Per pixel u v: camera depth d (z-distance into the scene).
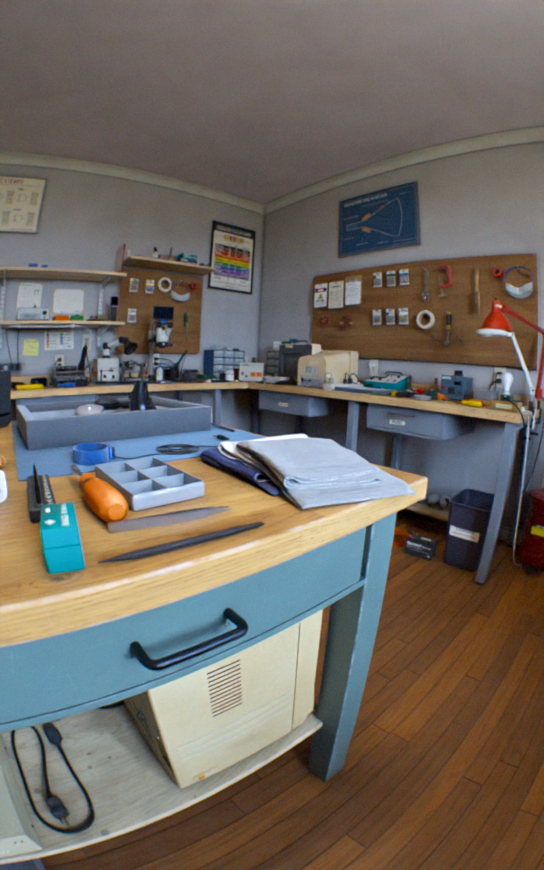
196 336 2.917
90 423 0.602
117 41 0.900
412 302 2.184
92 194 2.115
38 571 0.212
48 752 0.395
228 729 0.437
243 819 0.479
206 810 0.494
